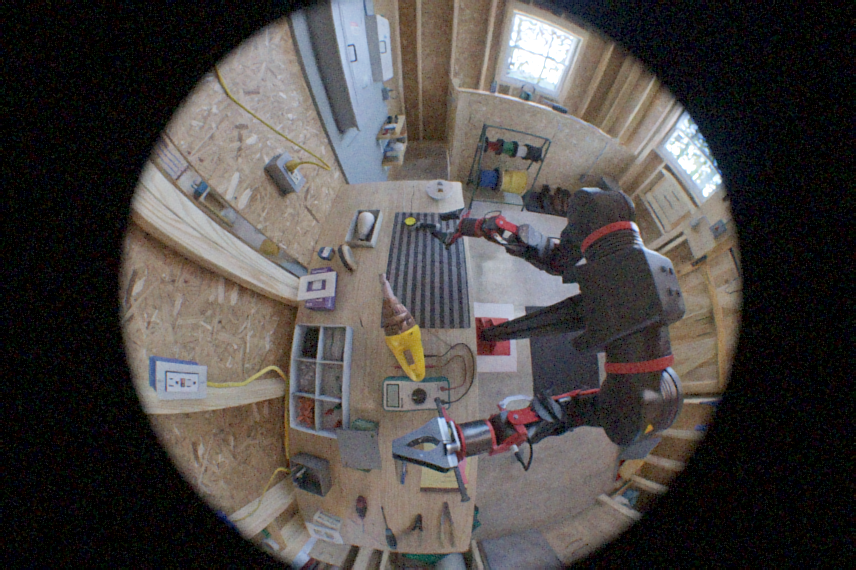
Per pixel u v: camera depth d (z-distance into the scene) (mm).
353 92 413
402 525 242
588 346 191
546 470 859
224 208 1579
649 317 105
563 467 849
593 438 918
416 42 896
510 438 200
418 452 185
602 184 1387
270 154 281
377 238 561
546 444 953
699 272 525
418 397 347
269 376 394
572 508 623
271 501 174
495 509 745
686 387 486
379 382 404
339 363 380
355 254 537
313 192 499
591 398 193
